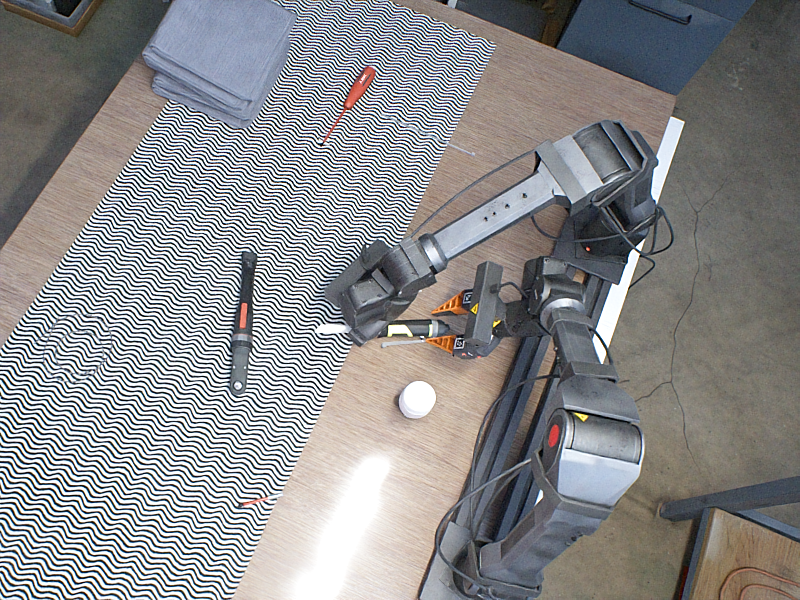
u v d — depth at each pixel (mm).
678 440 1923
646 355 2001
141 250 1196
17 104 2136
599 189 827
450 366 1165
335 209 1247
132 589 1017
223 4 1202
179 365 1133
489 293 964
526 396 1113
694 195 2191
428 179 1280
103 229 1204
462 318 1195
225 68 1190
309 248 1218
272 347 1154
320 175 1268
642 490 1871
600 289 1187
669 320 2042
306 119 1306
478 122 1331
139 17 2275
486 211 859
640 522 1842
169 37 1174
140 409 1105
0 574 1012
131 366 1127
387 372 1154
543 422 1101
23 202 2029
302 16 1385
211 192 1242
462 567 966
